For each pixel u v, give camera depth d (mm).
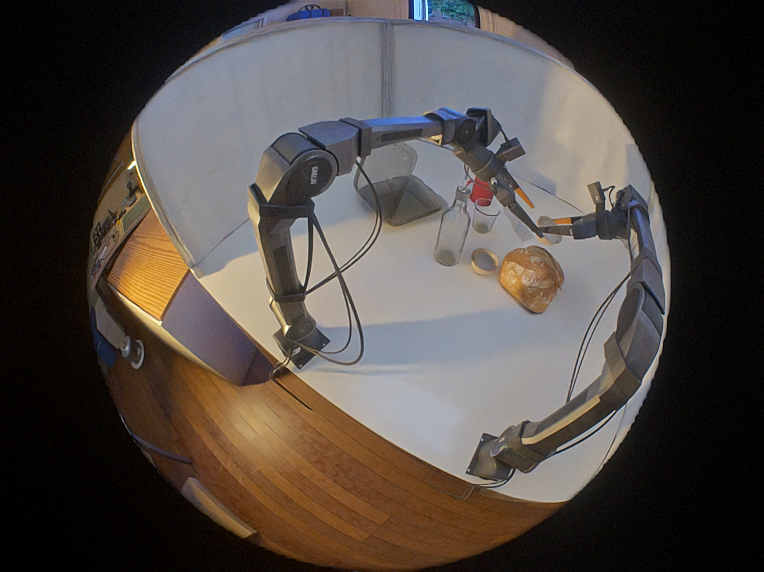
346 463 1129
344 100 906
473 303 642
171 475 830
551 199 936
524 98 742
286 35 502
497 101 829
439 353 567
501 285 674
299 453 1148
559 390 491
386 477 1083
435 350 571
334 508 962
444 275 693
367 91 978
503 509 882
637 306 161
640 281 172
